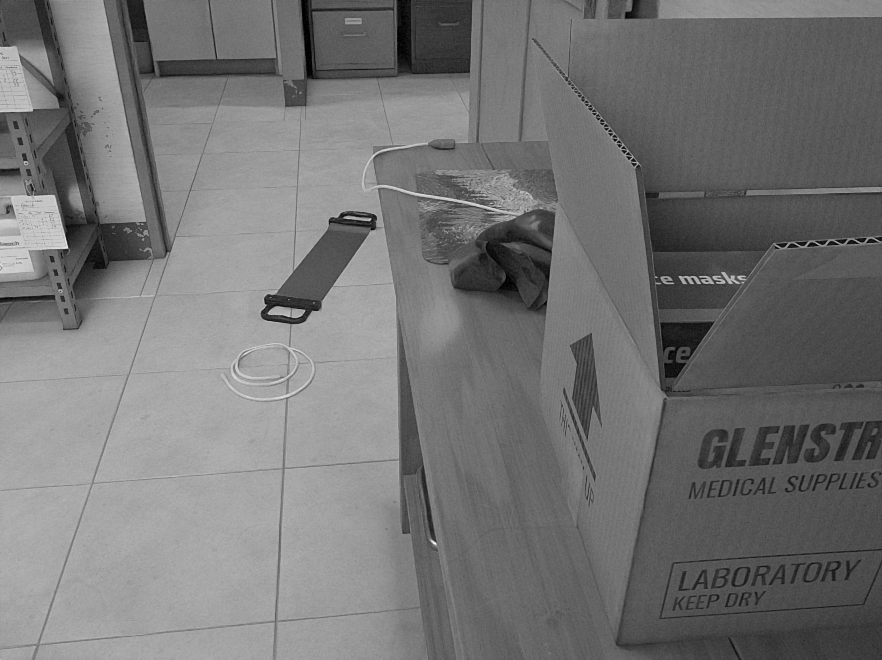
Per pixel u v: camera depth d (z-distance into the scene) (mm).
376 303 2395
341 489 1732
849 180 625
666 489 436
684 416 410
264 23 4323
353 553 1582
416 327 819
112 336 2227
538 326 824
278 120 3818
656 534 454
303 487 1736
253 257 2634
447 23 4350
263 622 1447
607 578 514
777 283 317
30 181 2012
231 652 1392
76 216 2509
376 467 1792
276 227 2828
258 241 2733
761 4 1075
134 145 2415
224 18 4285
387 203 1081
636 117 591
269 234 2780
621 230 404
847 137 611
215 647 1400
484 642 507
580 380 562
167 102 4035
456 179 1150
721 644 508
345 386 2045
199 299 2402
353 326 2286
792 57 586
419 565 1356
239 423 1916
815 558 478
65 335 2228
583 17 1449
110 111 2356
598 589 538
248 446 1846
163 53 4338
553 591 541
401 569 1550
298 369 2105
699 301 559
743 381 397
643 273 379
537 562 562
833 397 413
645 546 458
